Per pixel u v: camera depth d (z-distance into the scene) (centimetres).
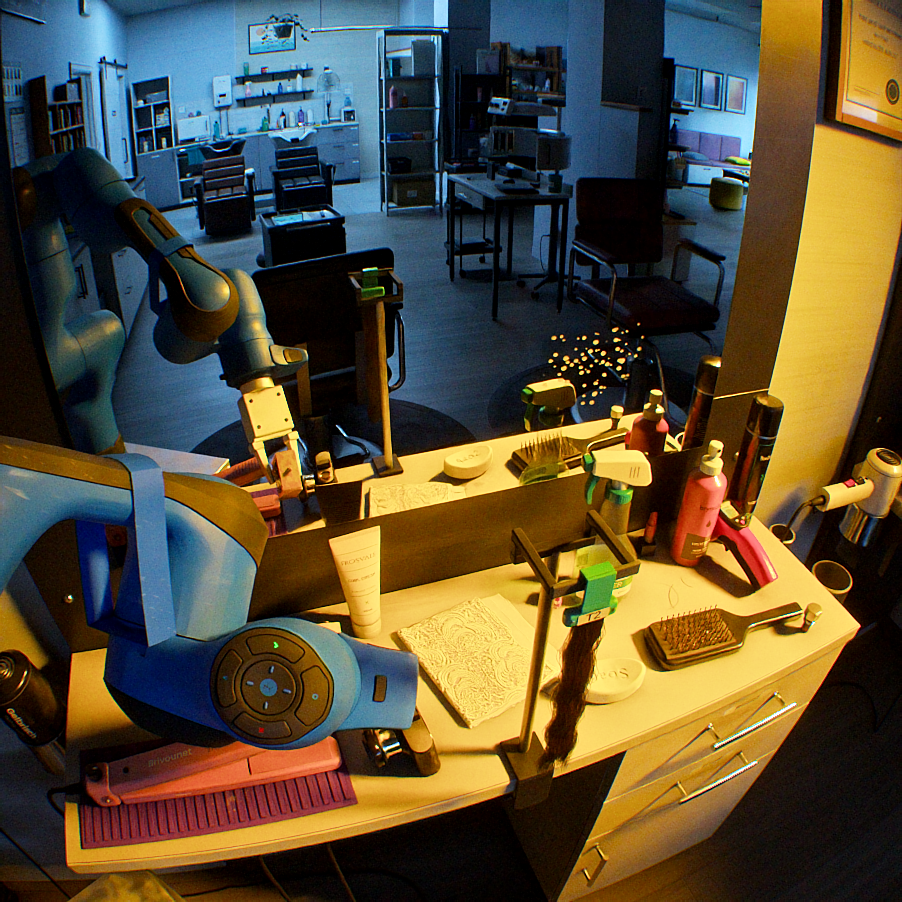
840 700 163.2
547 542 50.0
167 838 55.4
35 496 26.6
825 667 85.7
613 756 76.0
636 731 69.5
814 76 65.1
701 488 84.9
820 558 131.8
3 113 40.5
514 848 134.4
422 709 72.8
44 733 63.8
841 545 115.3
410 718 48.4
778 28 59.9
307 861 129.6
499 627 82.3
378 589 79.1
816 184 78.5
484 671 76.1
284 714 33.4
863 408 110.9
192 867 122.2
